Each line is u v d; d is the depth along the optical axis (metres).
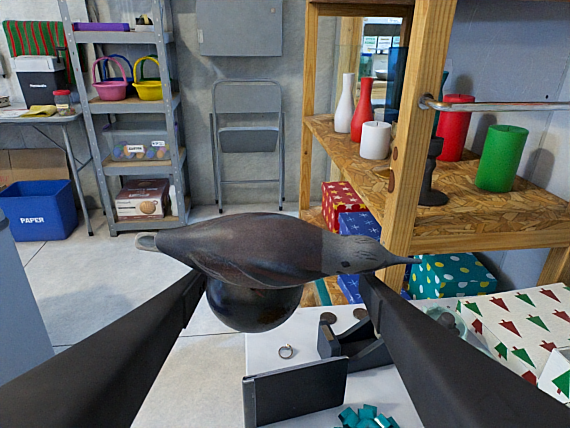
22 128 2.357
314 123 1.258
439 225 0.612
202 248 0.147
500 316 0.577
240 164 2.632
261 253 0.142
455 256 0.928
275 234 0.143
